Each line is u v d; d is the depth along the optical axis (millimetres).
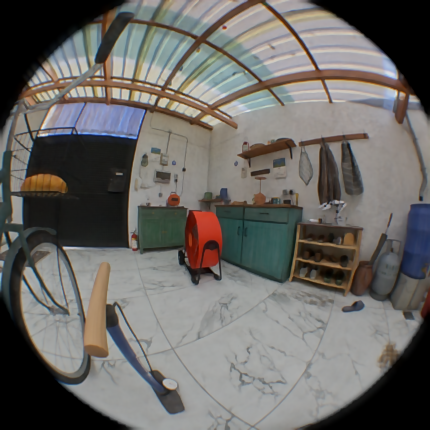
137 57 642
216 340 551
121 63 647
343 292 781
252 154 1949
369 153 692
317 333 456
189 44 591
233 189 2429
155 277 1265
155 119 2155
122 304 706
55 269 645
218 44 595
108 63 484
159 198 2413
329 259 1049
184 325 659
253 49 608
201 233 1195
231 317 771
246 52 674
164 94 1357
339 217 921
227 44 584
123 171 1853
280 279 1245
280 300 931
